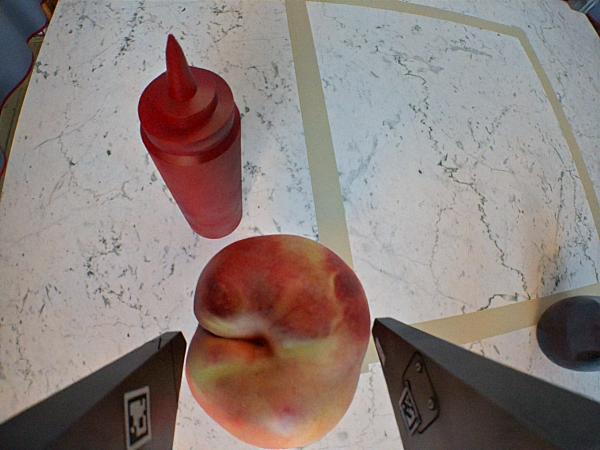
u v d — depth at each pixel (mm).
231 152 166
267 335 117
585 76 525
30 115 292
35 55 1132
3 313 237
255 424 104
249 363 115
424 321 313
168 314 271
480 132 401
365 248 322
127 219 286
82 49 327
